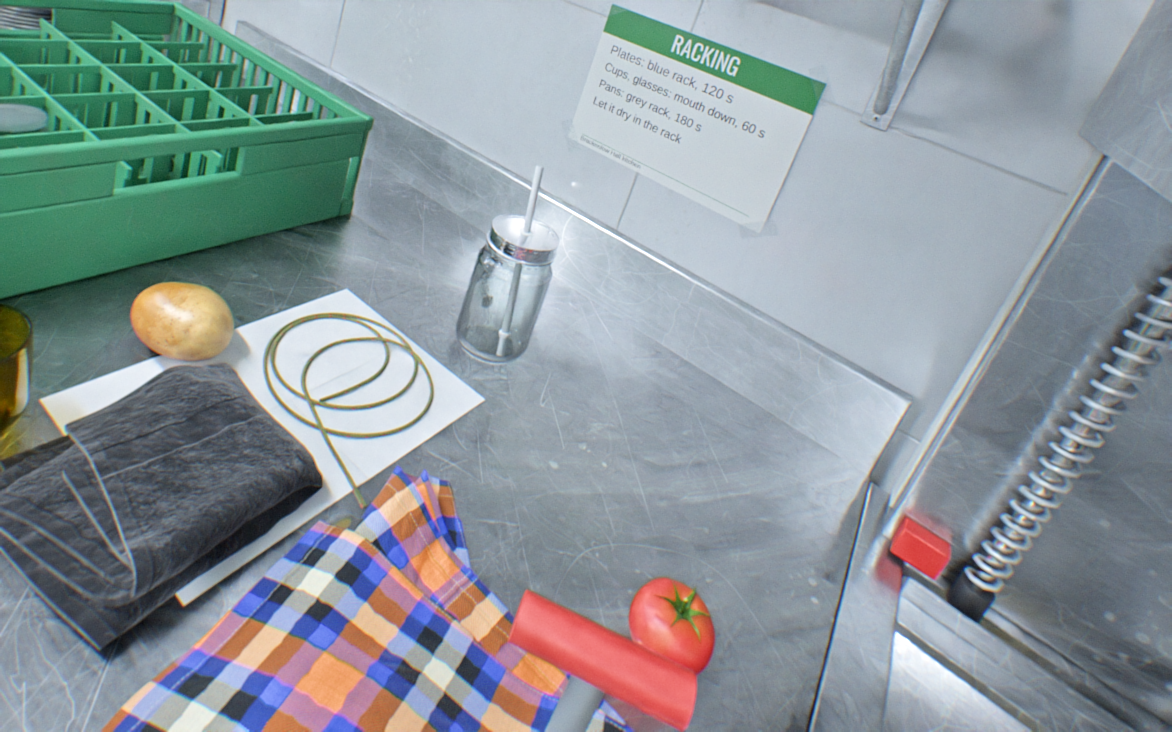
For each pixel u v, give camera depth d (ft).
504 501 1.776
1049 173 2.036
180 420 1.578
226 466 1.502
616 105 2.829
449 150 3.287
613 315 2.840
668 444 2.178
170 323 1.793
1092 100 1.964
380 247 2.797
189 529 1.323
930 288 2.242
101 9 3.298
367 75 3.670
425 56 3.422
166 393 1.646
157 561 1.250
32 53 2.853
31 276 1.946
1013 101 2.071
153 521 1.336
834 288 2.414
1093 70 1.957
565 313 2.743
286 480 1.509
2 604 1.225
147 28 3.525
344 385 1.994
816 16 2.372
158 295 1.836
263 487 1.464
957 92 2.152
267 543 1.475
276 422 1.680
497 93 3.187
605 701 1.378
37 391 1.664
